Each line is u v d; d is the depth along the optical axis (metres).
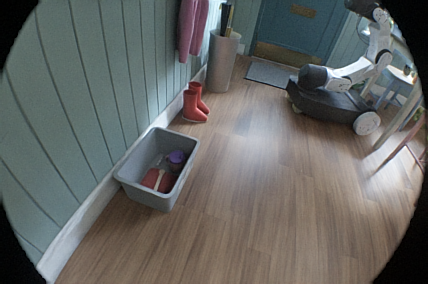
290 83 1.519
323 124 1.407
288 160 1.075
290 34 2.028
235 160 1.022
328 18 1.806
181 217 0.757
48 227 0.482
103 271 0.572
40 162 0.419
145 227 0.707
